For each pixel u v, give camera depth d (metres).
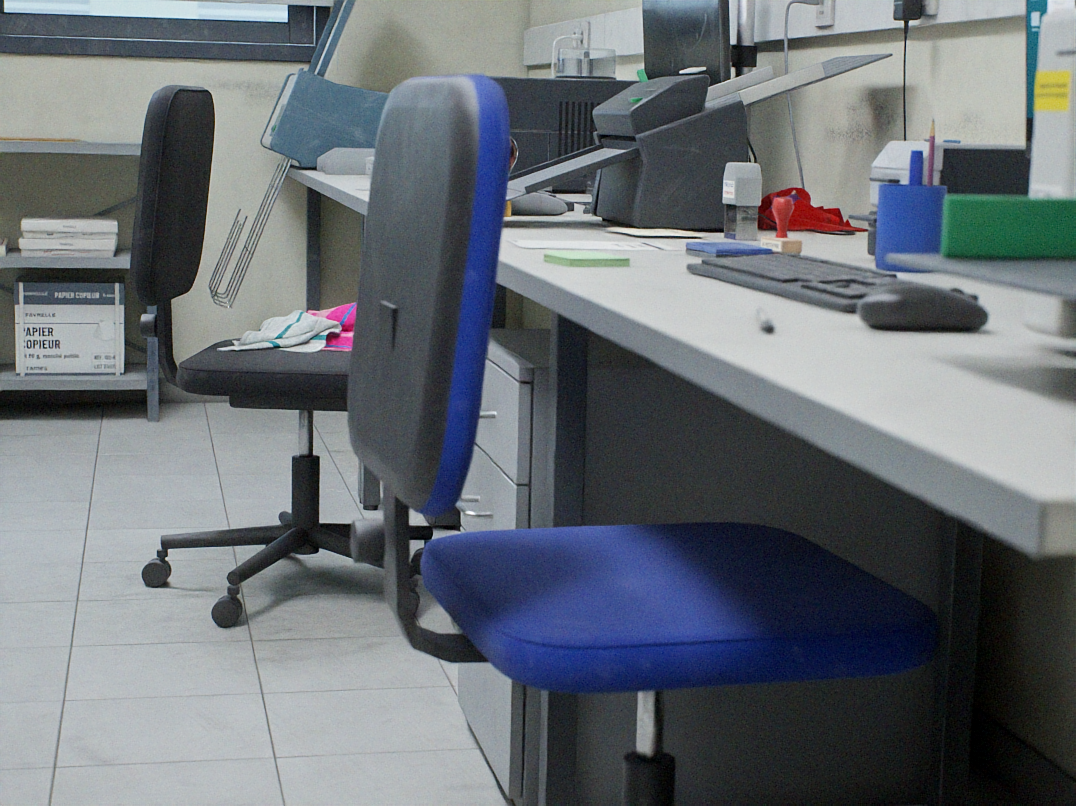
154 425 5.446
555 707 2.360
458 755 2.722
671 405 2.415
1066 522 0.901
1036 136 1.467
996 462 0.986
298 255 5.880
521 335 2.701
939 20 2.812
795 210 3.045
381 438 1.799
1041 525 0.898
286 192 5.843
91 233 5.406
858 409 1.155
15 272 5.715
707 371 1.428
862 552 2.500
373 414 1.845
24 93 5.642
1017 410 1.168
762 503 2.460
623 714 2.465
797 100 3.488
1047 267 1.296
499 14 5.894
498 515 2.509
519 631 1.703
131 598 3.538
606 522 2.421
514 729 2.440
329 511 4.345
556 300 1.951
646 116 2.869
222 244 5.828
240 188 5.813
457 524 4.184
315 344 3.512
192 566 3.795
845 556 2.495
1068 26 1.415
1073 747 2.462
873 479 2.487
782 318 1.672
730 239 2.743
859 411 1.147
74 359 5.504
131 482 4.619
